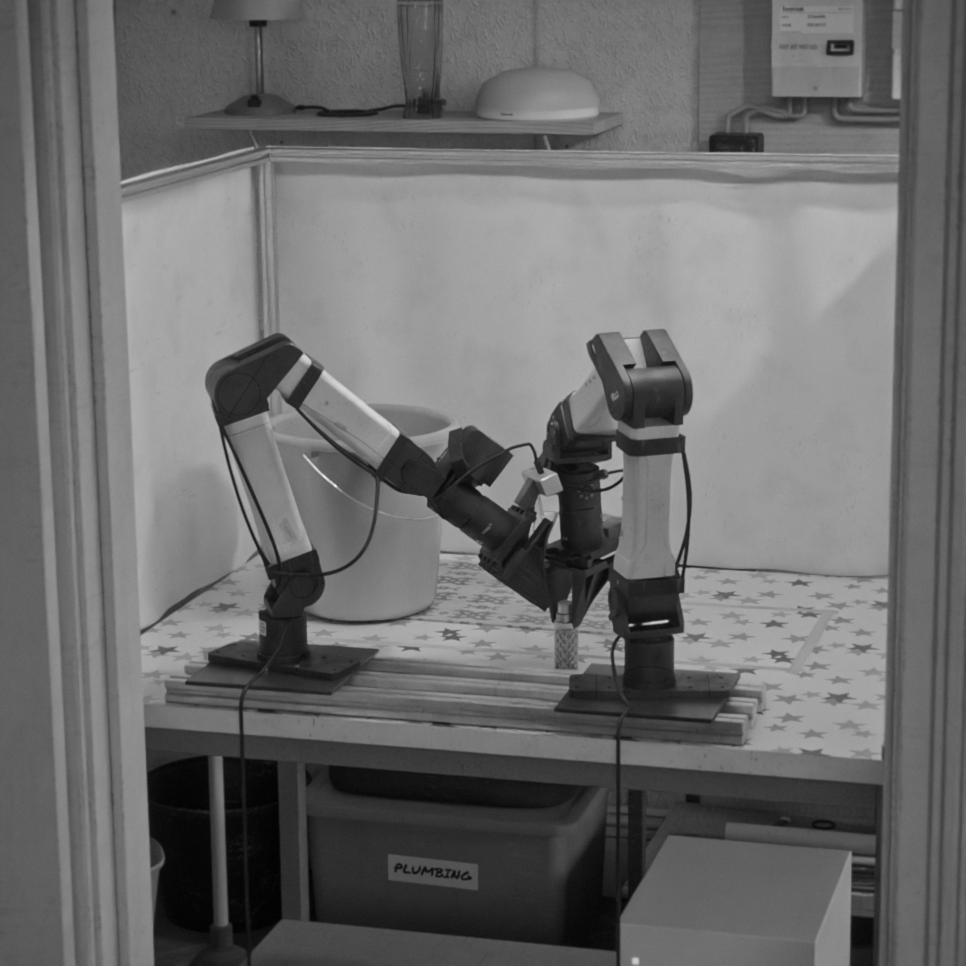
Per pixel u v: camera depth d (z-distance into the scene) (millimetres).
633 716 3149
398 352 4040
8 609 2445
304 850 4229
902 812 2353
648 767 3173
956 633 2290
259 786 4980
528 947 4117
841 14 4384
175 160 4849
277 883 4789
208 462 3880
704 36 4518
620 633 3205
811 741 3151
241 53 4768
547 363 3971
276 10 4560
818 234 3816
